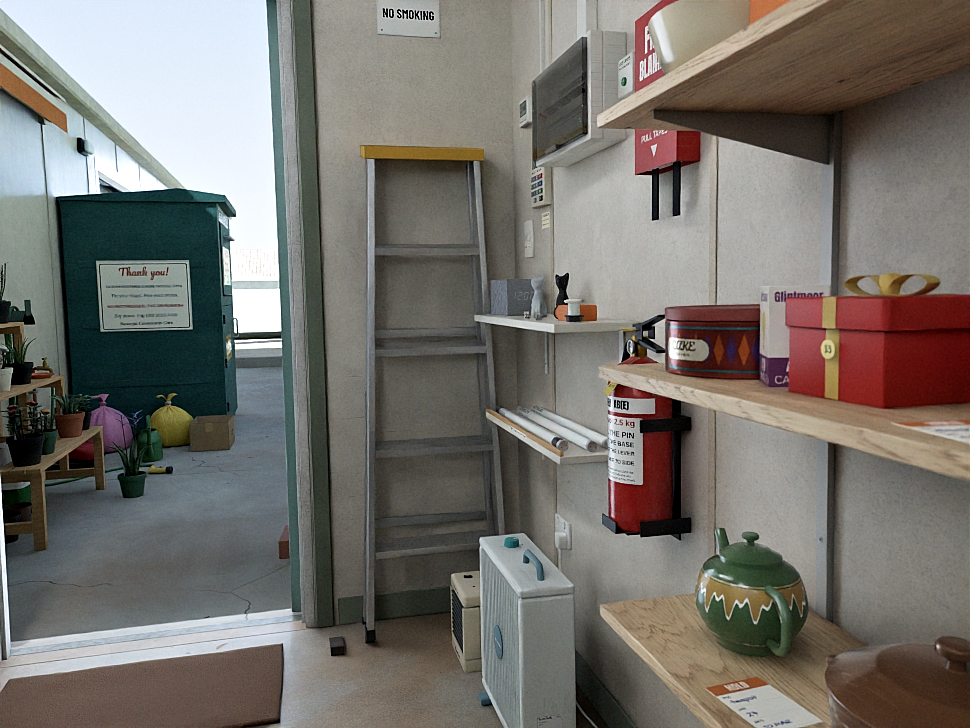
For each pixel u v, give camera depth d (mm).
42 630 2647
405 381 2615
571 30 2070
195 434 5544
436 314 2621
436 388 2641
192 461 5236
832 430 661
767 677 967
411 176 2567
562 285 2021
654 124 1116
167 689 2217
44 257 5433
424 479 2656
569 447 1864
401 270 2583
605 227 1893
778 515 1255
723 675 973
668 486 1527
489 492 2666
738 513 1368
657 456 1505
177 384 5997
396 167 2553
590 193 1980
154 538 3601
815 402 766
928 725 673
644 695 1782
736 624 1001
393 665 2333
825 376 789
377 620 2651
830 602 1134
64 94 5902
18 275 4911
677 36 978
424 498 2661
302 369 2534
